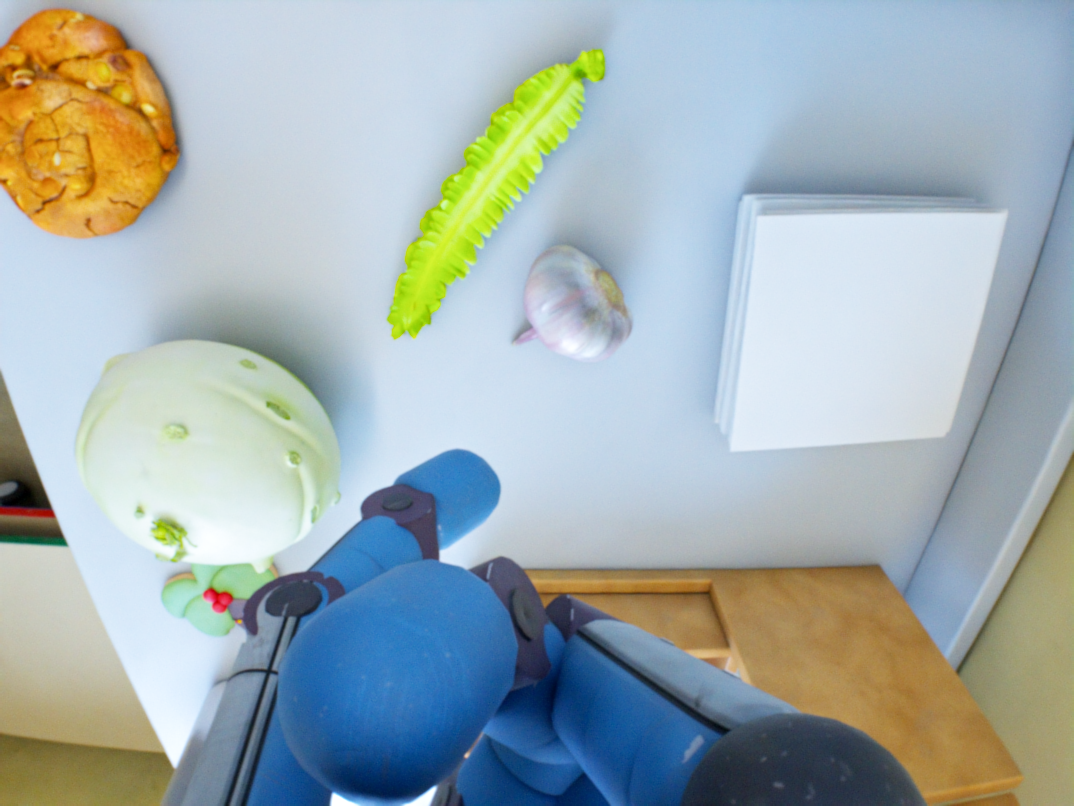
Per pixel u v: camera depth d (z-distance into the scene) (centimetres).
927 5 25.9
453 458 14.6
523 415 35.7
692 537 40.5
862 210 27.2
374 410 35.3
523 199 30.0
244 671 9.0
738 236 30.0
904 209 27.1
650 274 32.0
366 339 33.2
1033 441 32.4
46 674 131.3
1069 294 29.8
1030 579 34.4
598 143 28.8
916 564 42.7
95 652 127.4
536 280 27.9
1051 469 31.6
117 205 27.1
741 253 30.2
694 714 5.2
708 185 29.9
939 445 37.8
